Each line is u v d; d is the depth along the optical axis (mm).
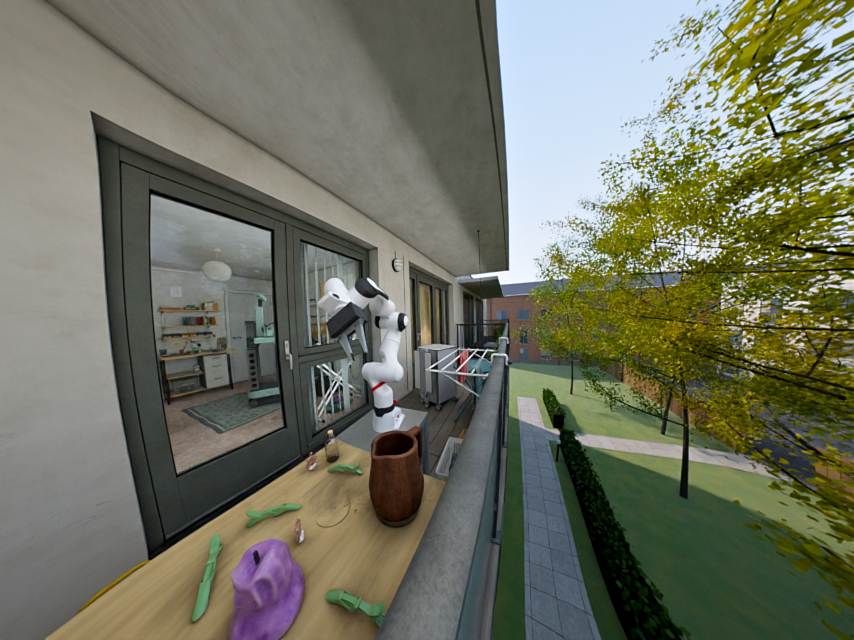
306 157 1349
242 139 1120
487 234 2878
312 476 502
